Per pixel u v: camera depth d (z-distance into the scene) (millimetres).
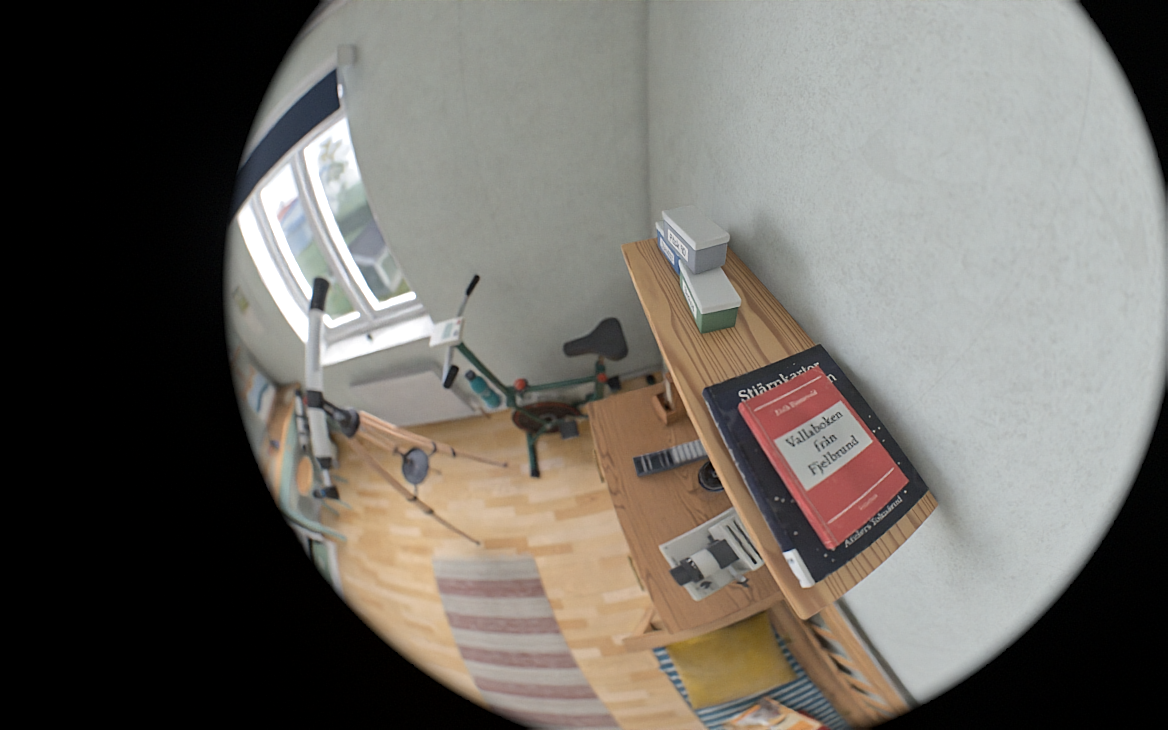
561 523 1086
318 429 243
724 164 521
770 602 494
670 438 848
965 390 182
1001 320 146
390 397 988
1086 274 67
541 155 862
